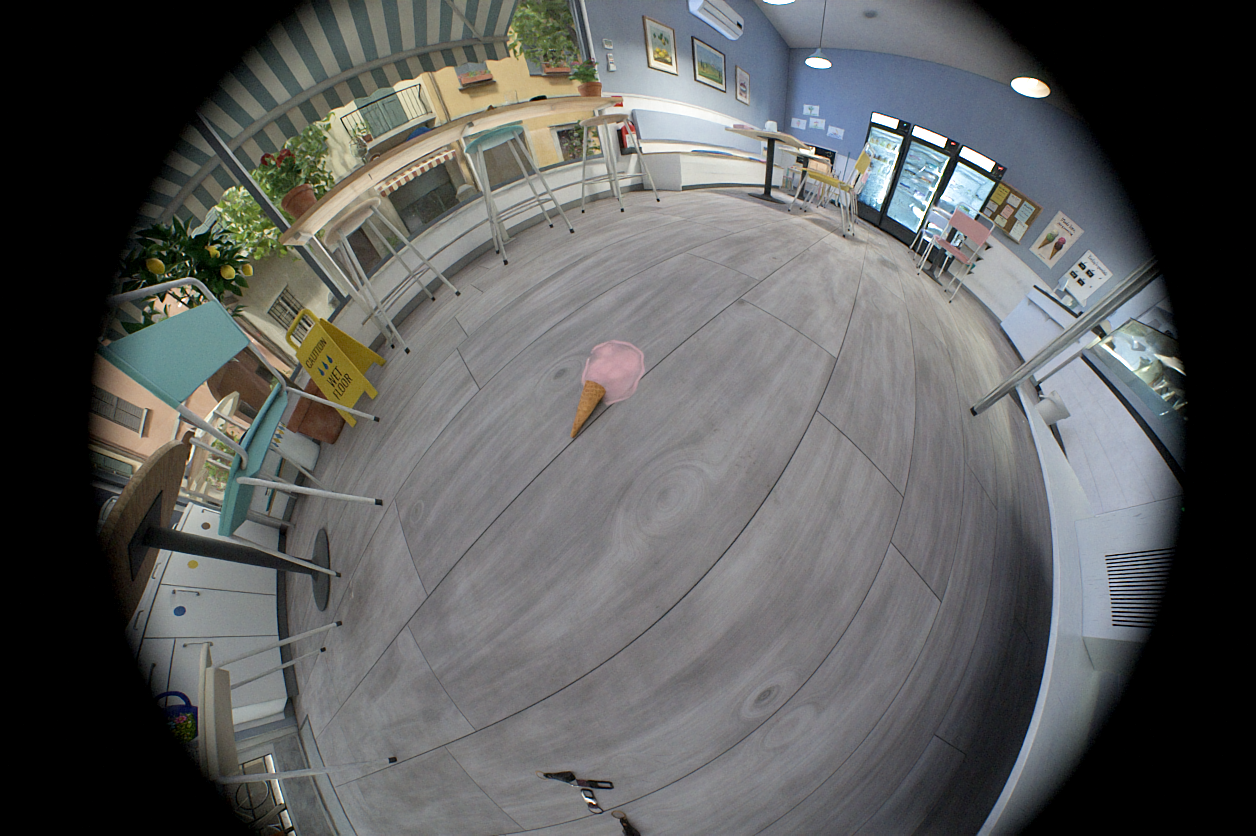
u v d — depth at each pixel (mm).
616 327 555
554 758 155
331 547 373
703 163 1262
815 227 997
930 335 477
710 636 275
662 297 592
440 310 873
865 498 316
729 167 1422
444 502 415
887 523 282
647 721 207
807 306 546
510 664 265
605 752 170
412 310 1074
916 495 282
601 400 468
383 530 396
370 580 327
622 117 554
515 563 353
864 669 163
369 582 323
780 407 419
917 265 881
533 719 206
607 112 735
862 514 306
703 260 683
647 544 351
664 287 615
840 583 265
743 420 417
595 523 373
